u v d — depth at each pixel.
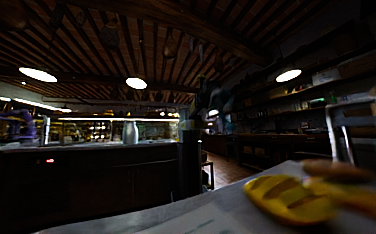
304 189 0.095
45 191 0.698
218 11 1.320
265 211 0.103
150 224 0.097
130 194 0.938
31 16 1.094
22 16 0.778
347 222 0.076
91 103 4.138
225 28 1.475
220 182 1.589
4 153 0.611
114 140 5.197
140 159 1.045
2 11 0.712
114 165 0.945
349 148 0.536
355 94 0.914
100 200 0.833
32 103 2.981
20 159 0.666
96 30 1.432
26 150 0.660
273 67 1.869
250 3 1.148
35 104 3.086
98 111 5.538
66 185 0.766
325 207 0.074
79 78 2.441
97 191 0.837
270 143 1.675
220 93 0.286
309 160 0.190
